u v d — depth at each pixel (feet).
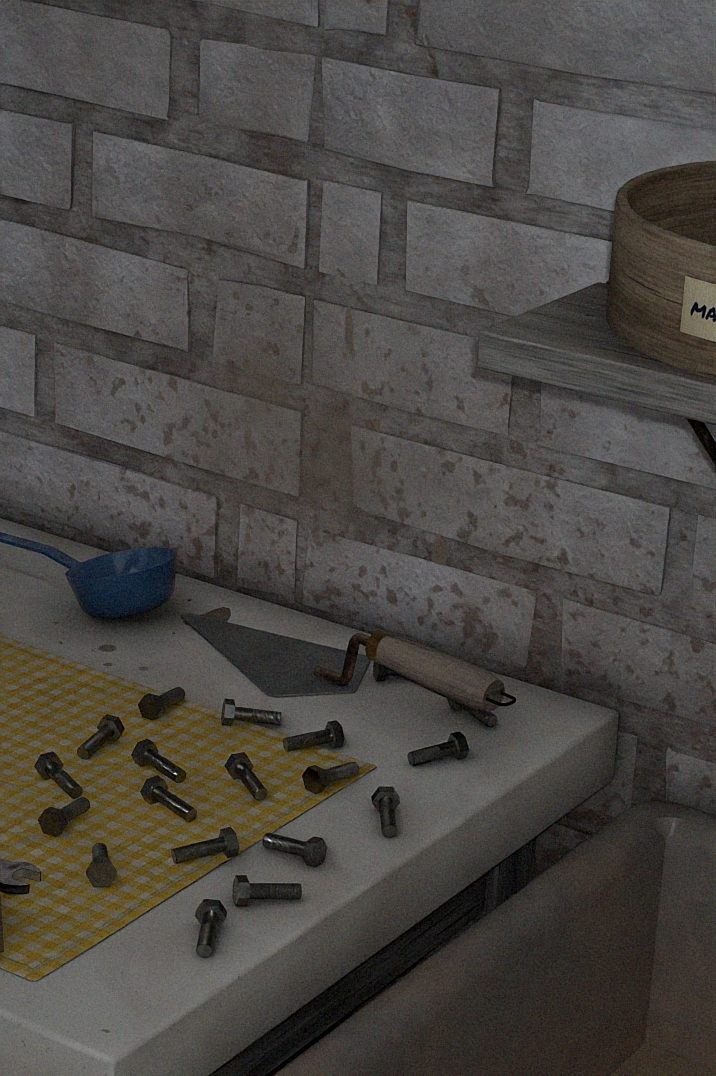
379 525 6.561
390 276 6.328
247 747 5.984
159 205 6.661
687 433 5.961
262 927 5.223
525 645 6.400
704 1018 6.197
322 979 5.342
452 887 5.744
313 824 5.650
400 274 6.311
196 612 6.724
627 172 5.860
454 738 5.968
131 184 6.694
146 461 6.955
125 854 5.475
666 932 6.189
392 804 5.678
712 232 5.449
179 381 6.796
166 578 6.579
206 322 6.698
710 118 5.717
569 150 5.929
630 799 6.354
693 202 5.394
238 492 6.799
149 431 6.901
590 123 5.877
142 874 5.398
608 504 6.140
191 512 6.898
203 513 6.875
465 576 6.446
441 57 6.067
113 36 6.592
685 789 6.244
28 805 5.661
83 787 5.753
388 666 6.142
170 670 6.375
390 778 5.877
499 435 6.272
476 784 5.869
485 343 5.018
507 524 6.321
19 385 7.123
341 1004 5.774
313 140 6.345
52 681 6.272
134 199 6.702
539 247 6.051
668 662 6.169
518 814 5.938
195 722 6.093
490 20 5.951
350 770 5.836
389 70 6.153
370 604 6.637
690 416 4.804
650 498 6.082
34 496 7.211
